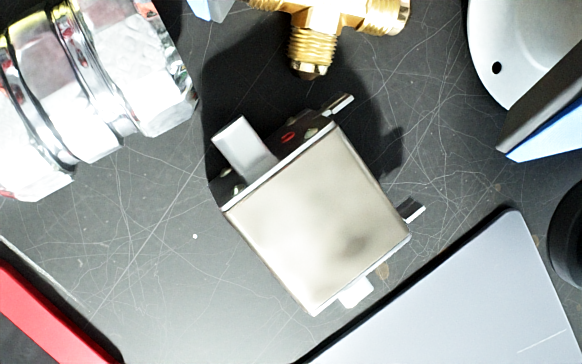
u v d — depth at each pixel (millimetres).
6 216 178
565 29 177
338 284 184
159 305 201
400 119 207
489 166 223
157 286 199
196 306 205
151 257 195
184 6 177
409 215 197
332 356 223
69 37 131
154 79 134
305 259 178
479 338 242
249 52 186
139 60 132
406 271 225
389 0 176
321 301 184
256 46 186
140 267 195
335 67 195
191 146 189
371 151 207
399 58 201
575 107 59
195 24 179
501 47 203
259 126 194
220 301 207
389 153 209
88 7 128
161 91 137
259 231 172
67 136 135
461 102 212
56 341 192
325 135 170
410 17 182
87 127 137
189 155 190
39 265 185
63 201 182
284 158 169
